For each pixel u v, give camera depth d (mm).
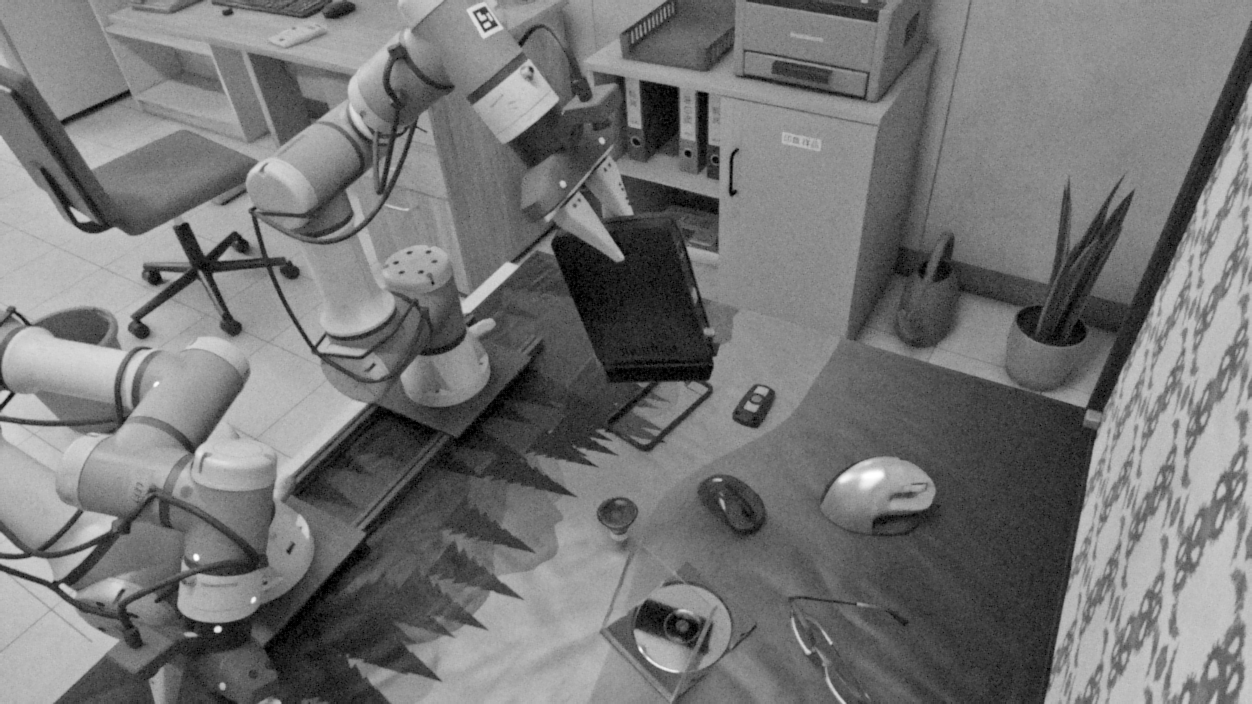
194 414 704
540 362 1266
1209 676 411
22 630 1826
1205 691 410
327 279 923
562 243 768
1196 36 1834
